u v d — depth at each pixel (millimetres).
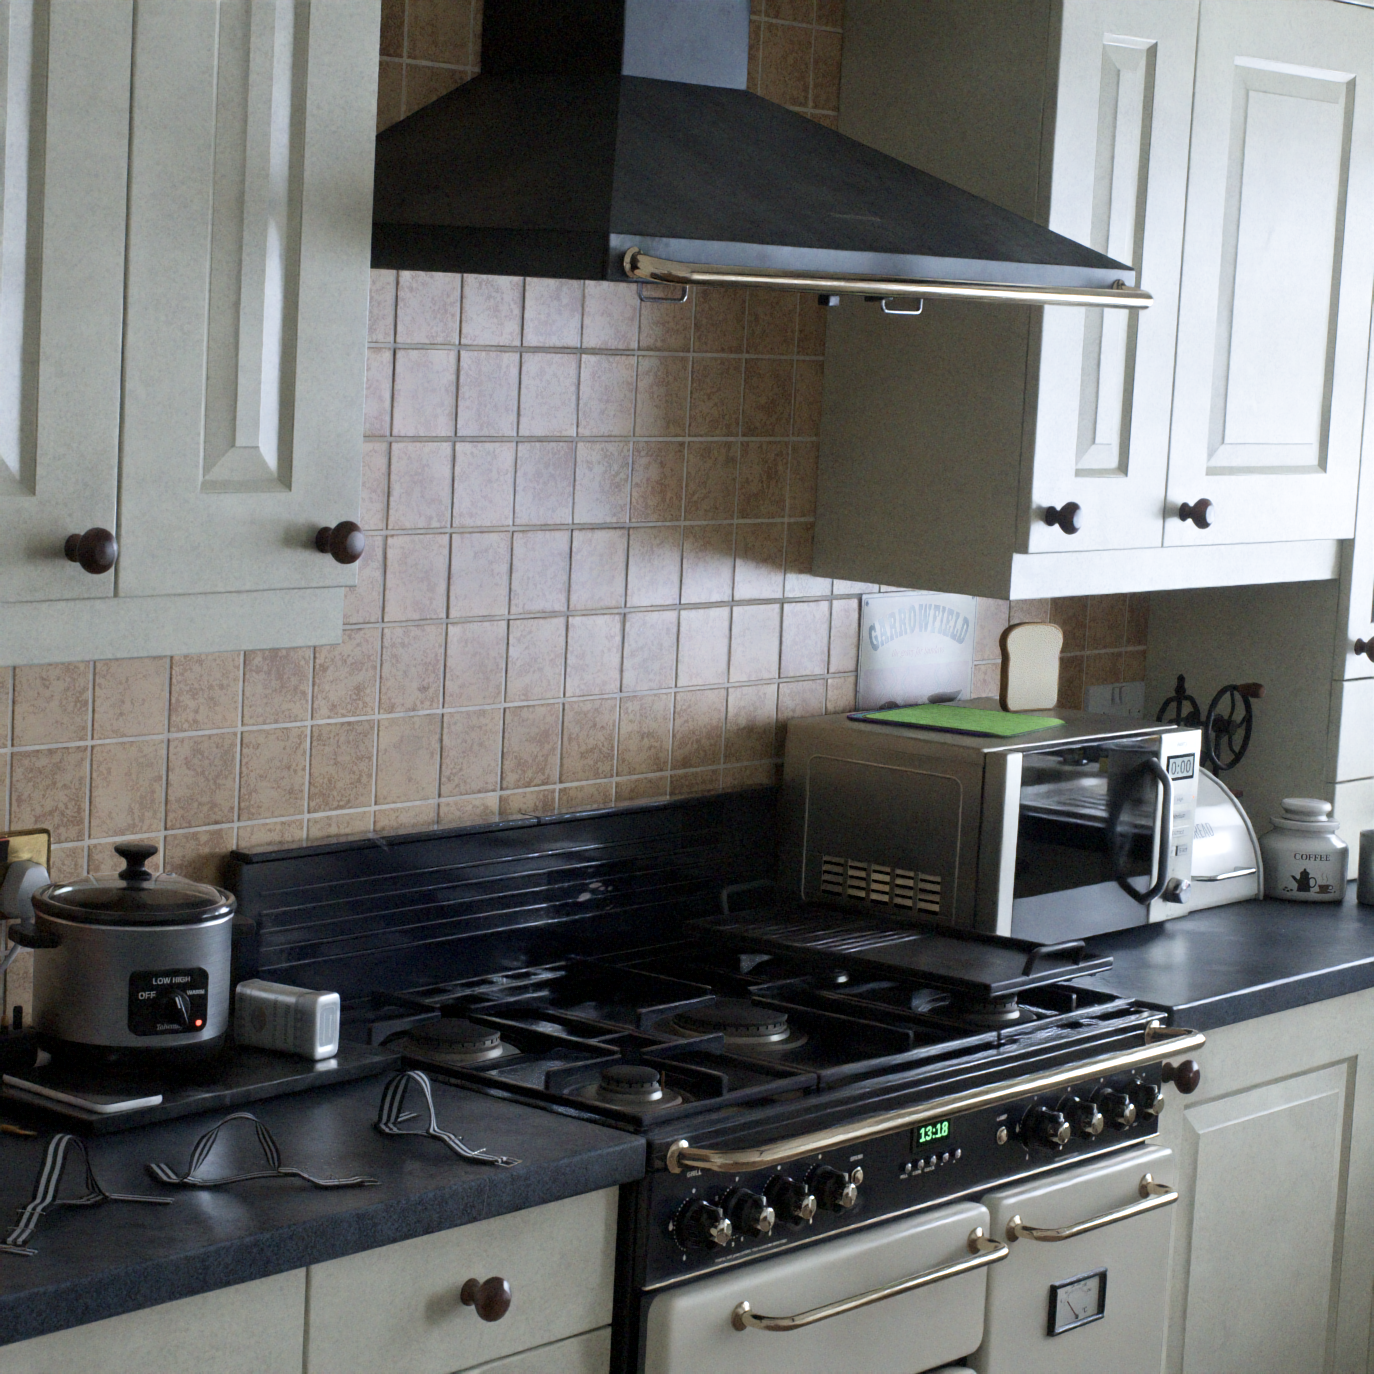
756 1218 3168
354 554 3055
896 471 4086
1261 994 3936
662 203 3196
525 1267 3014
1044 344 3948
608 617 3891
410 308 3582
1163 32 4068
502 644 3755
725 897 3919
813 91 4071
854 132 4098
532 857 3770
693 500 3985
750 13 3642
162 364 2903
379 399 3562
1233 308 4269
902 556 4087
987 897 3944
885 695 4326
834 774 4080
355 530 3054
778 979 3886
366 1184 2861
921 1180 3437
